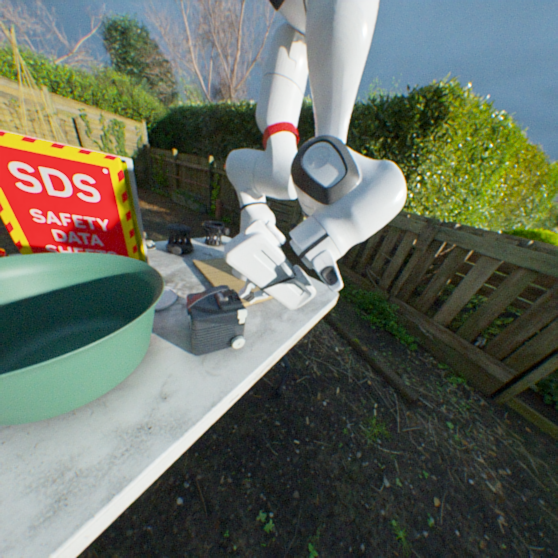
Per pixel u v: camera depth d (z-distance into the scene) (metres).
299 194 0.300
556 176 5.980
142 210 3.832
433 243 1.603
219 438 0.835
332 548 0.640
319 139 0.258
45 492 0.191
